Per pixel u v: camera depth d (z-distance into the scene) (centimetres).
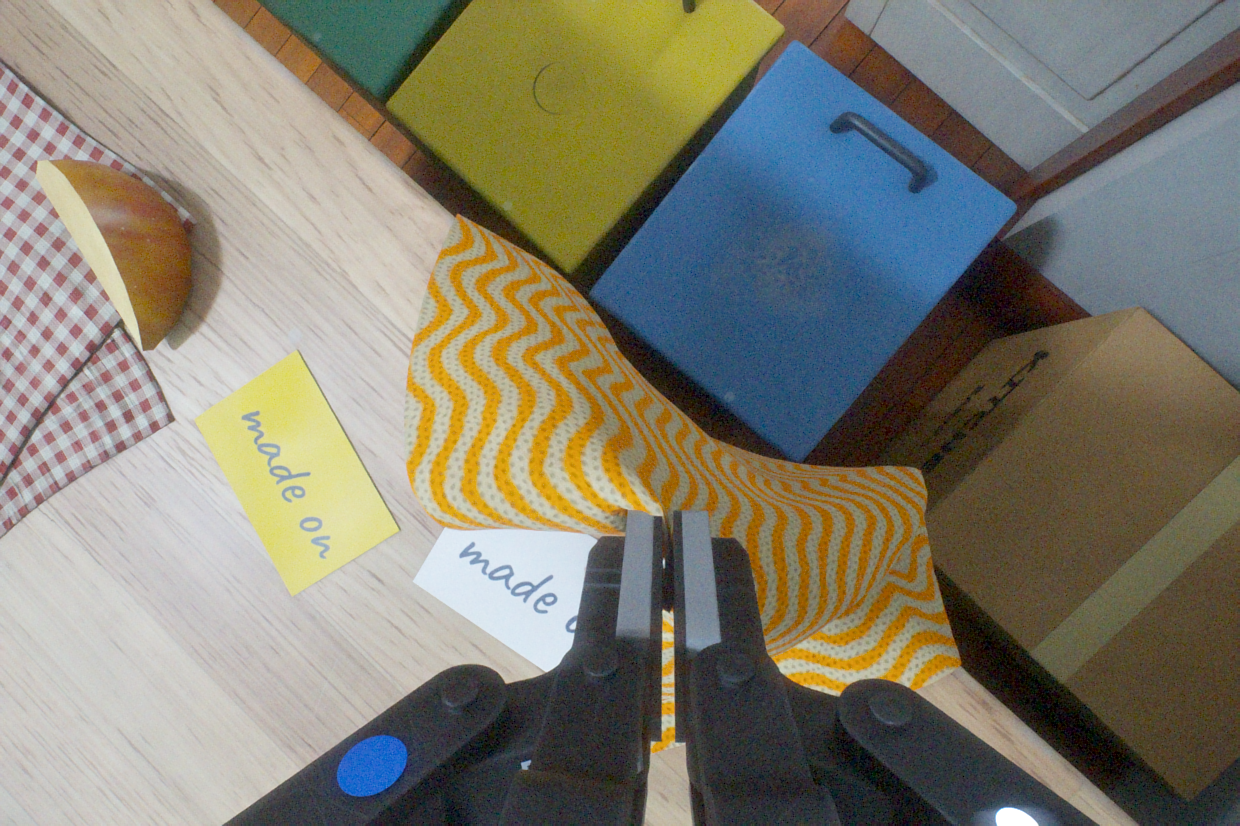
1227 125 52.2
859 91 59.4
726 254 60.9
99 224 19.6
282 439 21.9
